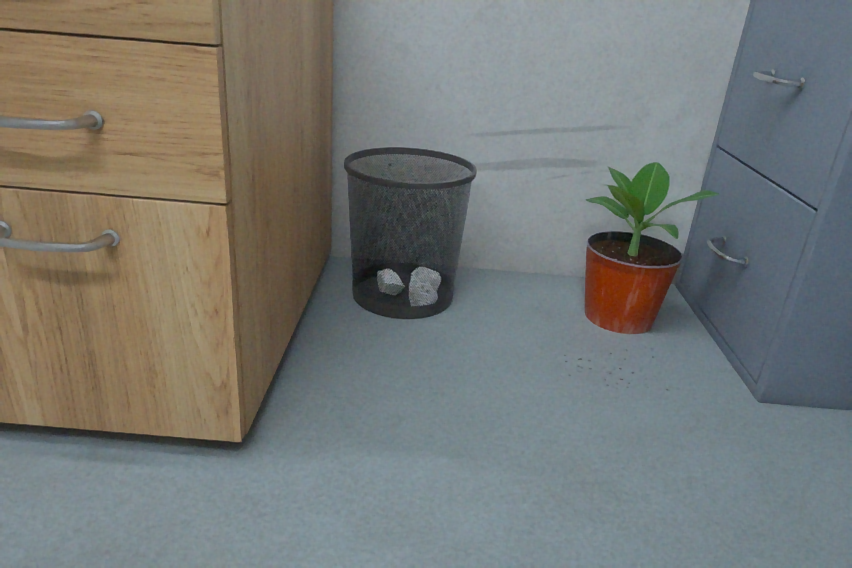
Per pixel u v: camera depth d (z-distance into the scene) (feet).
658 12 4.269
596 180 4.769
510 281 4.928
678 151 4.654
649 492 2.956
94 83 2.251
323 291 4.551
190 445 3.019
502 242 5.008
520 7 4.290
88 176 2.398
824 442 3.390
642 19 4.291
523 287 4.848
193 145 2.331
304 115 3.630
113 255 2.532
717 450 3.266
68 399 2.841
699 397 3.687
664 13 4.270
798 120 3.499
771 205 3.708
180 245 2.502
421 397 3.494
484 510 2.783
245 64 2.497
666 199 4.809
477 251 5.049
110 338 2.697
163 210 2.443
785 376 3.599
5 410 2.882
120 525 2.570
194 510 2.667
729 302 4.126
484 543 2.620
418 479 2.925
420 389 3.560
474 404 3.471
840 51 3.175
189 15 2.144
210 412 2.840
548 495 2.892
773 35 3.846
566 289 4.871
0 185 2.457
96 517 2.597
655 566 2.577
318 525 2.642
